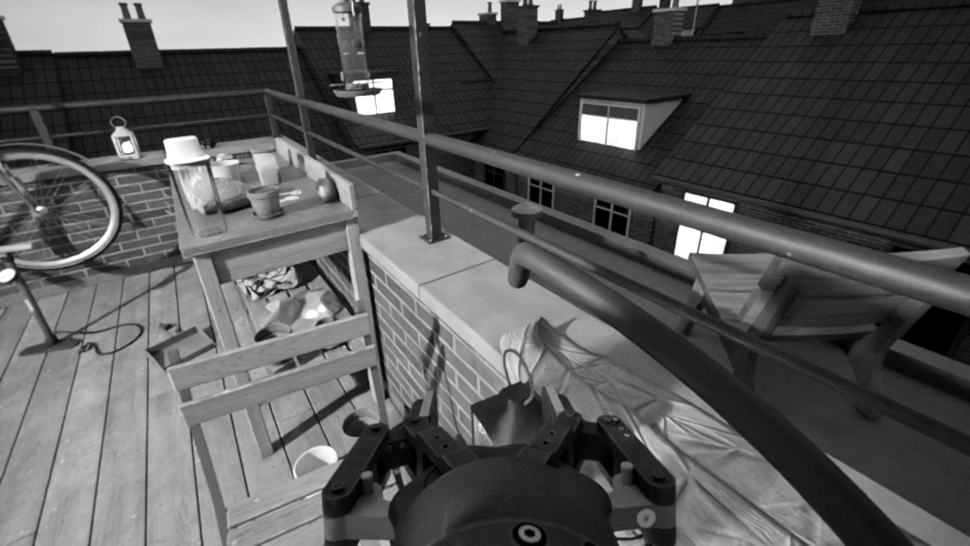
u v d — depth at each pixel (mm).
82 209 2709
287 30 2285
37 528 1390
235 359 918
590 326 987
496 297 1113
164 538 1344
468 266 1276
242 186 1500
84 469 1579
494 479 126
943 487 1423
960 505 1367
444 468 170
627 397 783
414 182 1475
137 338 2302
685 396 784
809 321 1582
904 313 1521
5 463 1614
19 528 1386
